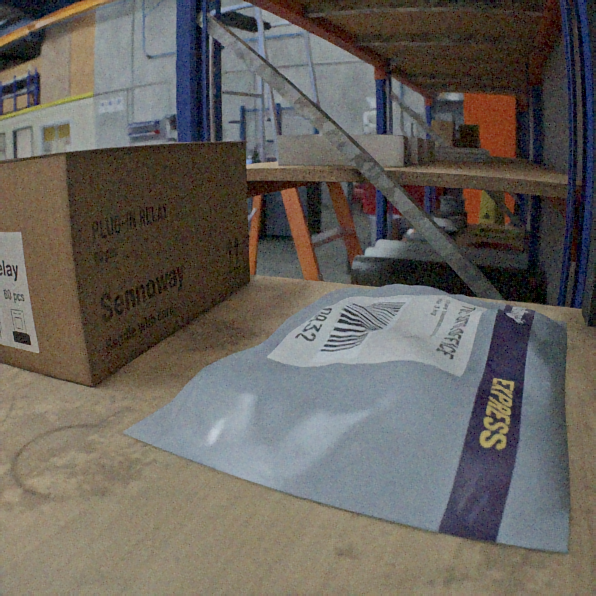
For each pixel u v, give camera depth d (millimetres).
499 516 189
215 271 491
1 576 154
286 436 249
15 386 322
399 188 627
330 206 8316
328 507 213
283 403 264
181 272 430
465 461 212
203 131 751
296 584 168
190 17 653
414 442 227
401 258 1415
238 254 539
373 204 4359
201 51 713
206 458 248
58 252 302
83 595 154
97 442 262
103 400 310
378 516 204
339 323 330
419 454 223
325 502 215
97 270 323
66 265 303
